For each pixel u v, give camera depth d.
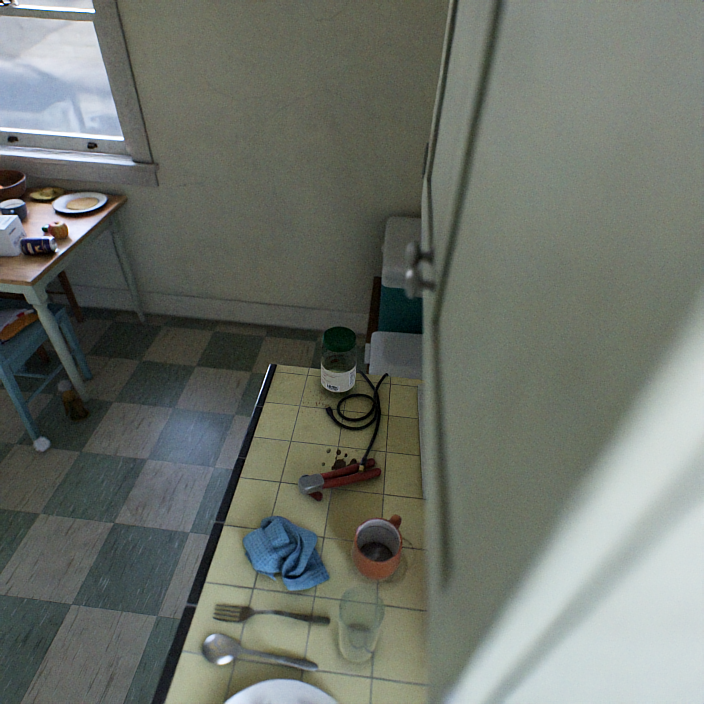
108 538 1.821
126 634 1.578
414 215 2.311
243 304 2.764
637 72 0.133
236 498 0.958
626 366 0.108
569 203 0.174
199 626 0.780
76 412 2.216
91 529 1.845
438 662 0.289
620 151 0.138
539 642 0.184
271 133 2.130
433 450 0.404
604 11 0.160
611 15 0.154
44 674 1.485
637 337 0.105
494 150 0.317
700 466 0.109
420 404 1.166
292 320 2.798
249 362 2.595
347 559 0.873
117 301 2.848
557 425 0.144
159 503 1.940
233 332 2.782
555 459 0.143
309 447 1.060
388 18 1.807
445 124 0.673
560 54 0.201
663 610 0.150
